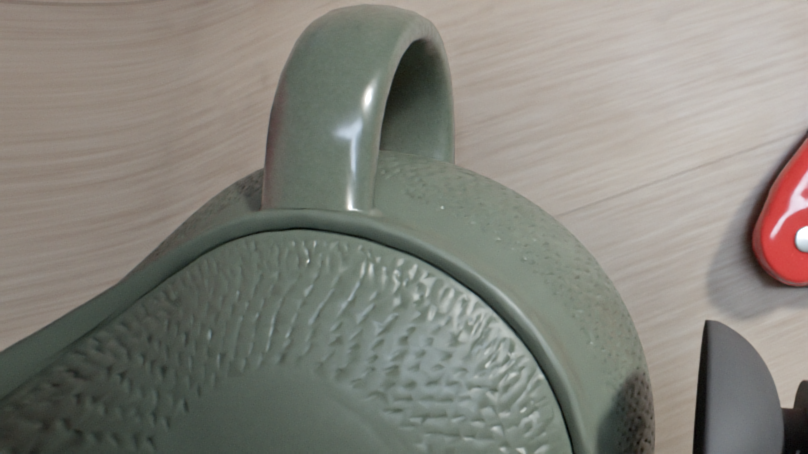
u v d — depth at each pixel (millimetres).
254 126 147
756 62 171
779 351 171
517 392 93
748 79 171
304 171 89
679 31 167
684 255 167
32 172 138
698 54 168
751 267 170
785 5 173
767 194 171
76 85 139
